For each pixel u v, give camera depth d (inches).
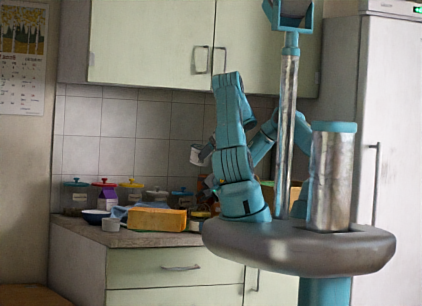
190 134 144.61
